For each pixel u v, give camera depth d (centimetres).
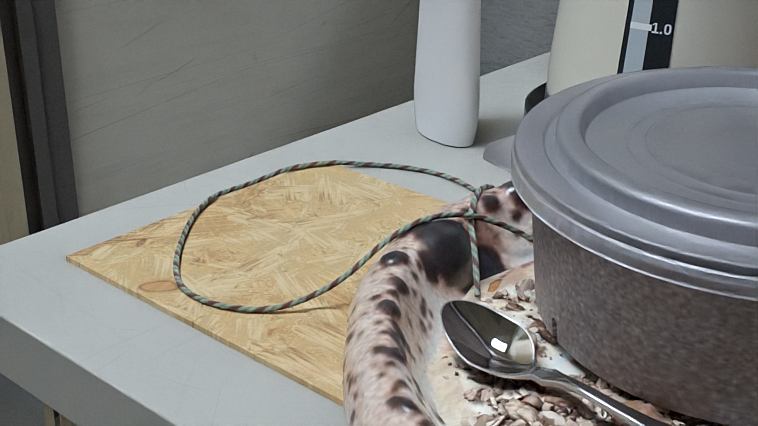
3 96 158.8
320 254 47.3
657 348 33.3
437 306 41.0
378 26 238.3
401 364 33.9
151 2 187.7
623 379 35.0
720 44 52.0
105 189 191.4
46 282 45.0
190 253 47.2
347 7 228.4
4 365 43.6
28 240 48.8
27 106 167.4
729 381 32.6
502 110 67.9
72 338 40.7
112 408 38.3
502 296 42.3
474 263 42.9
